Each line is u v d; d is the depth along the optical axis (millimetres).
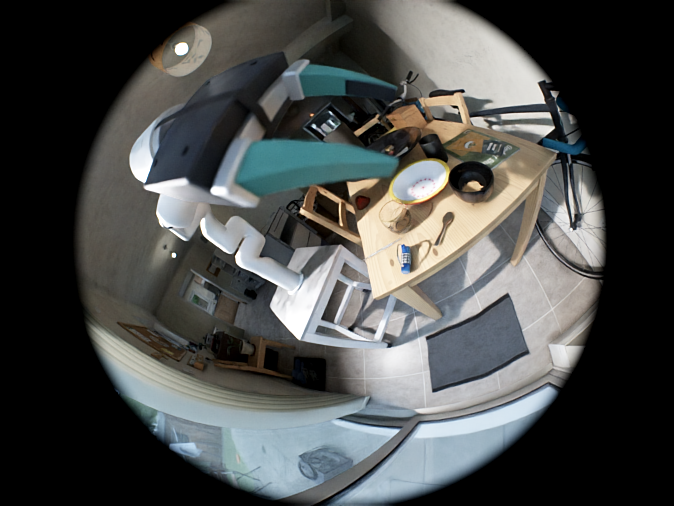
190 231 341
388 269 380
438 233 319
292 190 2230
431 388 469
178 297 2005
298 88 64
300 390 886
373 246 465
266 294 3035
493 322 444
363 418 536
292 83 58
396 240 405
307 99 3417
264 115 60
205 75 332
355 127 3469
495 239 649
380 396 626
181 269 2368
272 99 59
